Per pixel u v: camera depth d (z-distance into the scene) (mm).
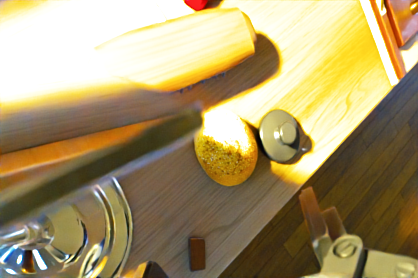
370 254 105
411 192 1788
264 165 388
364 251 107
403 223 1774
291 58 395
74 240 268
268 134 371
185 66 288
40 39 258
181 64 285
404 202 1761
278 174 400
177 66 284
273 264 1306
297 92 405
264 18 369
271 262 1299
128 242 303
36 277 258
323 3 414
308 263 1411
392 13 451
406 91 1679
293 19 391
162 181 322
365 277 98
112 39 257
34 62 258
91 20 276
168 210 329
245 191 377
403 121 1689
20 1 249
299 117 410
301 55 403
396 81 491
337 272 96
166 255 332
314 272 1436
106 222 283
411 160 1760
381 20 446
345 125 457
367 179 1575
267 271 1292
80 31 273
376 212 1636
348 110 457
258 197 387
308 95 415
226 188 363
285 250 1333
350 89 455
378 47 474
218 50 303
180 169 331
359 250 100
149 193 317
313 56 413
